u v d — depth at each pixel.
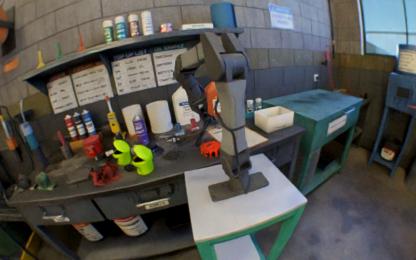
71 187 0.528
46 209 0.452
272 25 1.241
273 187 0.440
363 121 1.540
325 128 0.862
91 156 0.777
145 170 0.602
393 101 0.870
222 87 0.348
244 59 0.336
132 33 0.841
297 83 1.563
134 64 1.017
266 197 0.410
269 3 1.163
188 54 0.467
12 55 0.608
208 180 0.526
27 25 0.594
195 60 0.441
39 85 0.741
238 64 0.328
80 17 0.766
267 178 0.484
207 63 0.350
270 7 1.175
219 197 0.433
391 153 0.974
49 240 0.509
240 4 1.098
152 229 0.995
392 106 0.890
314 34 1.441
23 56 0.662
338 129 0.953
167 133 0.992
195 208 0.415
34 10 0.578
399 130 0.986
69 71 0.865
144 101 1.130
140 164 0.581
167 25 0.864
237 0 1.078
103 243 0.834
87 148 0.756
